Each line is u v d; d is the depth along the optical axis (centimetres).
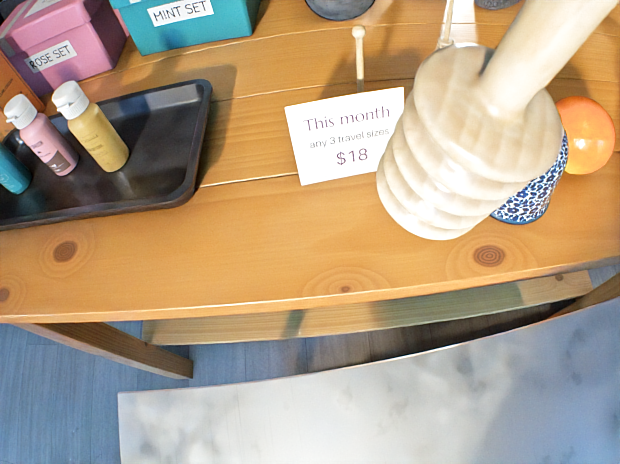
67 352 107.0
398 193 5.4
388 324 80.5
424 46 42.8
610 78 39.1
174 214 34.2
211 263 31.6
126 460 23.4
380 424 23.8
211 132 38.6
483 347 25.4
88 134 31.6
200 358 104.0
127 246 33.1
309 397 25.0
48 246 34.2
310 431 23.9
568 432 21.6
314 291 29.7
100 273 32.1
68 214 32.0
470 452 22.1
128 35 52.0
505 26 44.7
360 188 33.7
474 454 22.0
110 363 104.7
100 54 44.8
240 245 32.1
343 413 24.3
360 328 80.7
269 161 36.0
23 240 35.0
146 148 38.2
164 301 30.3
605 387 22.6
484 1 45.5
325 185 34.1
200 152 36.5
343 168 33.6
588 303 75.9
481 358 25.1
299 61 42.9
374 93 28.9
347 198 33.3
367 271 30.1
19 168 36.2
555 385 23.4
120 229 34.1
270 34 46.5
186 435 24.2
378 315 81.7
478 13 46.4
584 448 20.9
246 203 34.0
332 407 24.6
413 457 22.5
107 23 44.8
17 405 98.7
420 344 100.9
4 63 36.3
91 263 32.7
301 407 24.7
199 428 24.4
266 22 48.2
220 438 24.0
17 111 28.8
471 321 102.2
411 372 25.2
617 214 30.2
